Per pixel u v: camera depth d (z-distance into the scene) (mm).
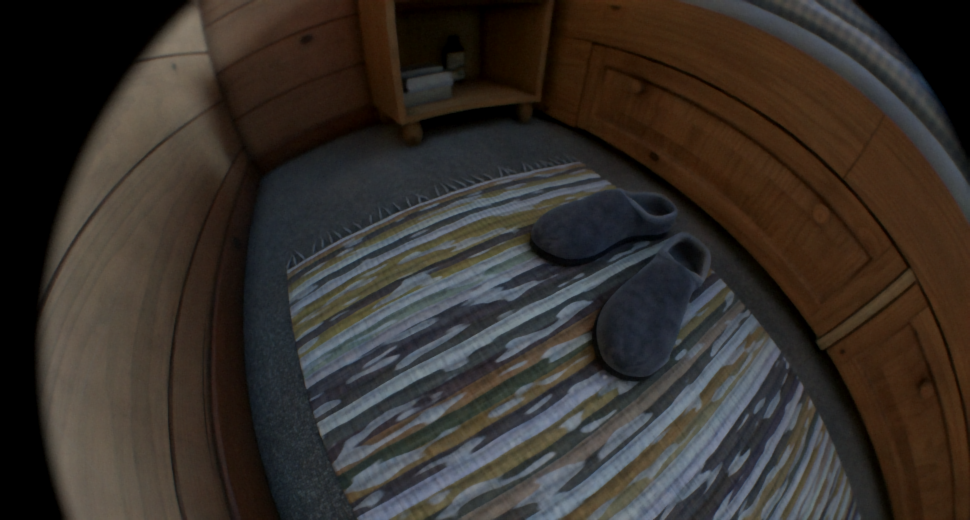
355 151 536
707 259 342
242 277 330
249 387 265
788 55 121
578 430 279
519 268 366
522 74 535
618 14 273
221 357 223
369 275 345
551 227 343
